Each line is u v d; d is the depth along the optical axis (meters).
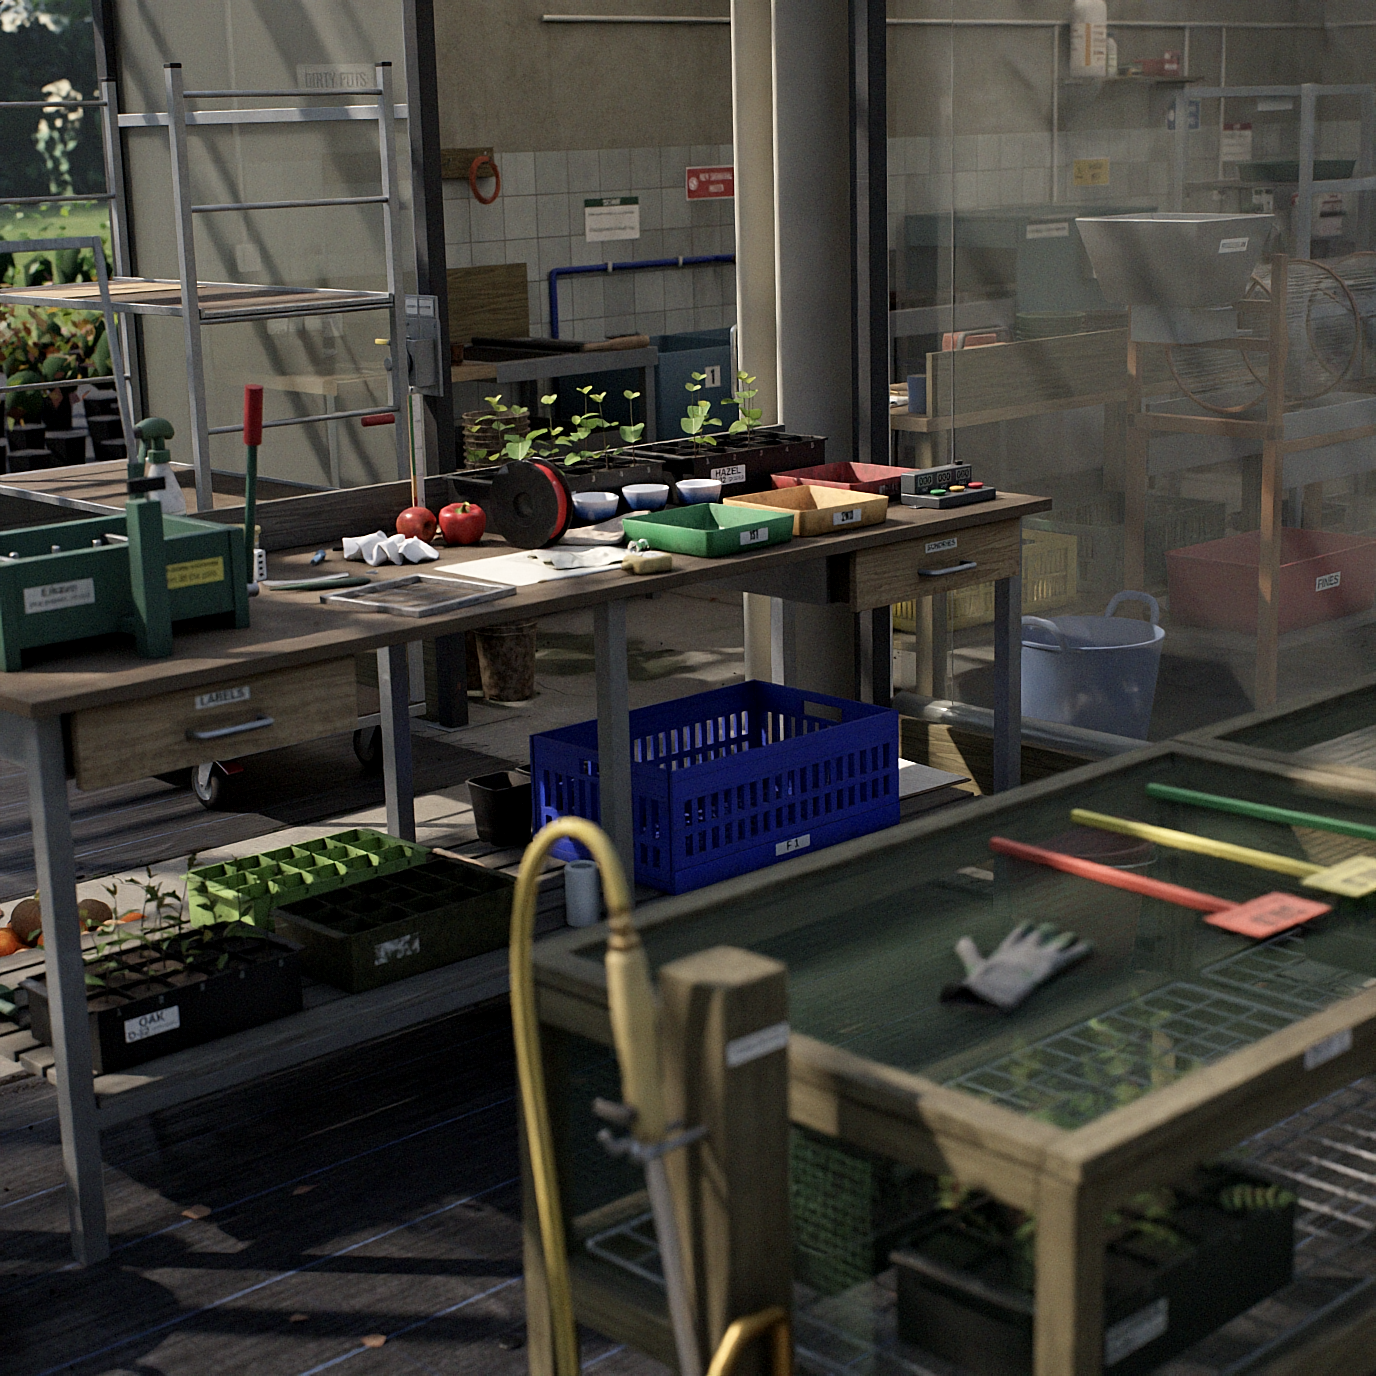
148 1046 3.569
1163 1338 2.216
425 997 3.830
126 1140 3.894
